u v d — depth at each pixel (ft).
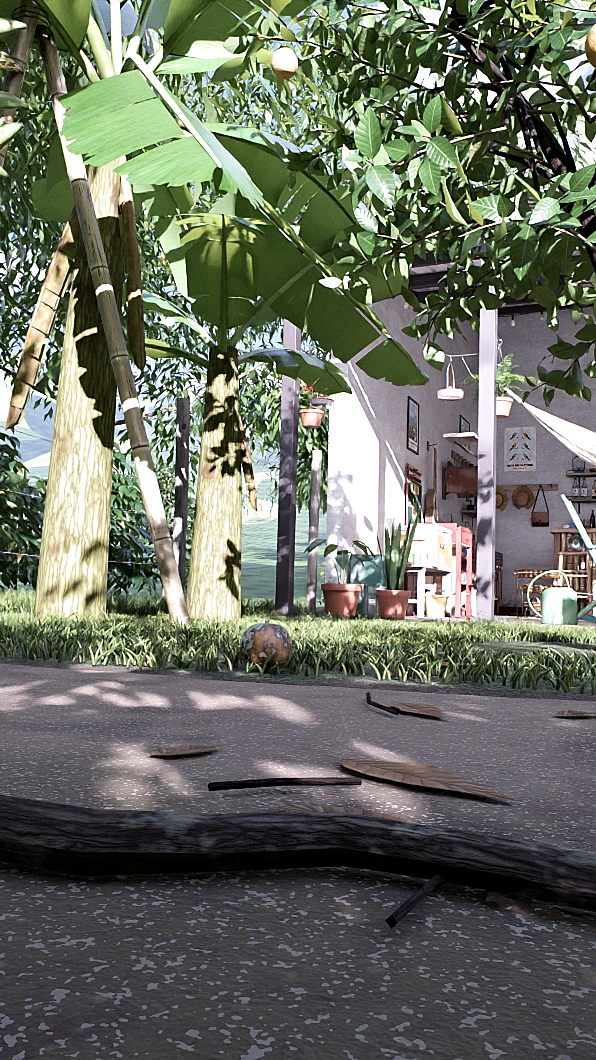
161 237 12.660
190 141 6.167
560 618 19.593
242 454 12.673
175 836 1.070
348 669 4.354
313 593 23.587
